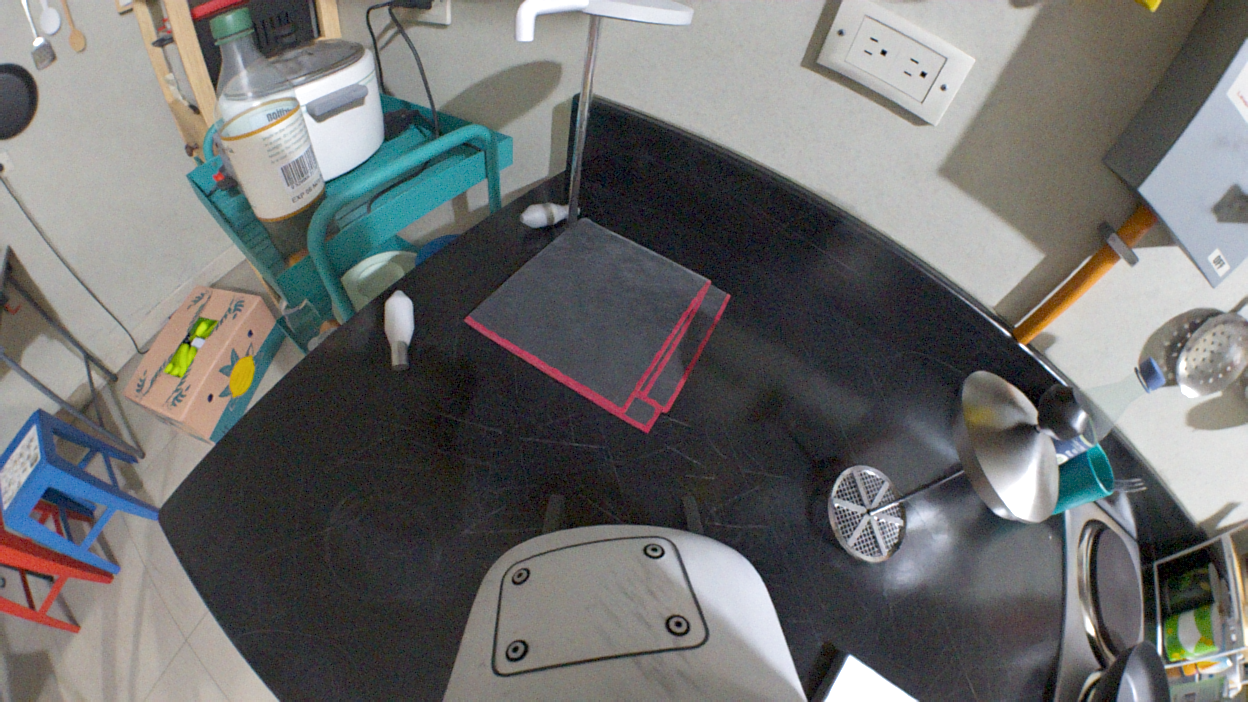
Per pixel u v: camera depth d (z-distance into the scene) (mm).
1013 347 317
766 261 434
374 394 274
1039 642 226
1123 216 186
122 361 902
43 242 453
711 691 50
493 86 466
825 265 396
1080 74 151
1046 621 239
